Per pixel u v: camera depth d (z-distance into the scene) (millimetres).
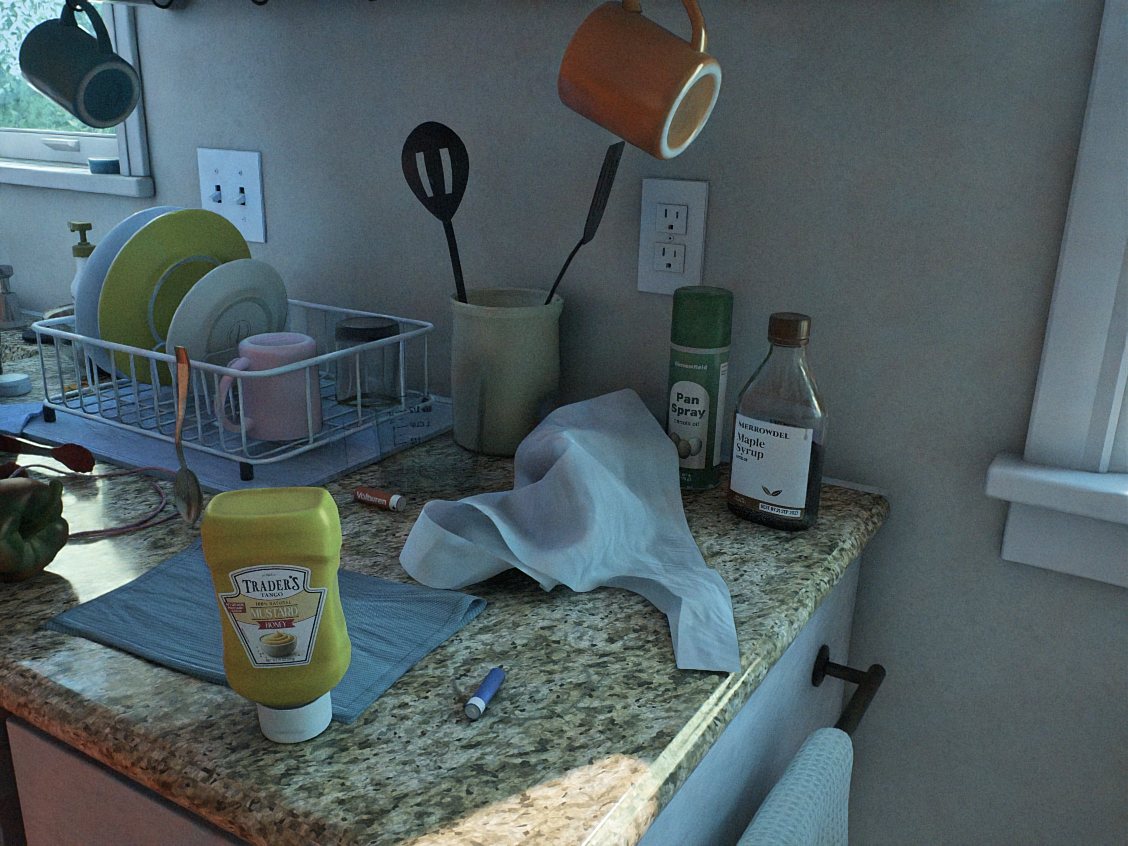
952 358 903
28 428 1069
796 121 921
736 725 726
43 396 1205
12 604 717
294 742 570
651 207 1015
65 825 675
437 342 1213
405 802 526
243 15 1241
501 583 768
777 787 734
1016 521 895
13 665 642
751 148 950
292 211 1283
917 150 873
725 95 950
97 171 1427
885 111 879
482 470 1002
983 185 853
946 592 961
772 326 843
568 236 1079
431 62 1114
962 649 968
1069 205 810
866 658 1023
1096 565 869
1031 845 982
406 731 585
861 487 977
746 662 674
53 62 1029
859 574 1003
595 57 711
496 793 534
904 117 872
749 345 1002
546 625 708
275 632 543
